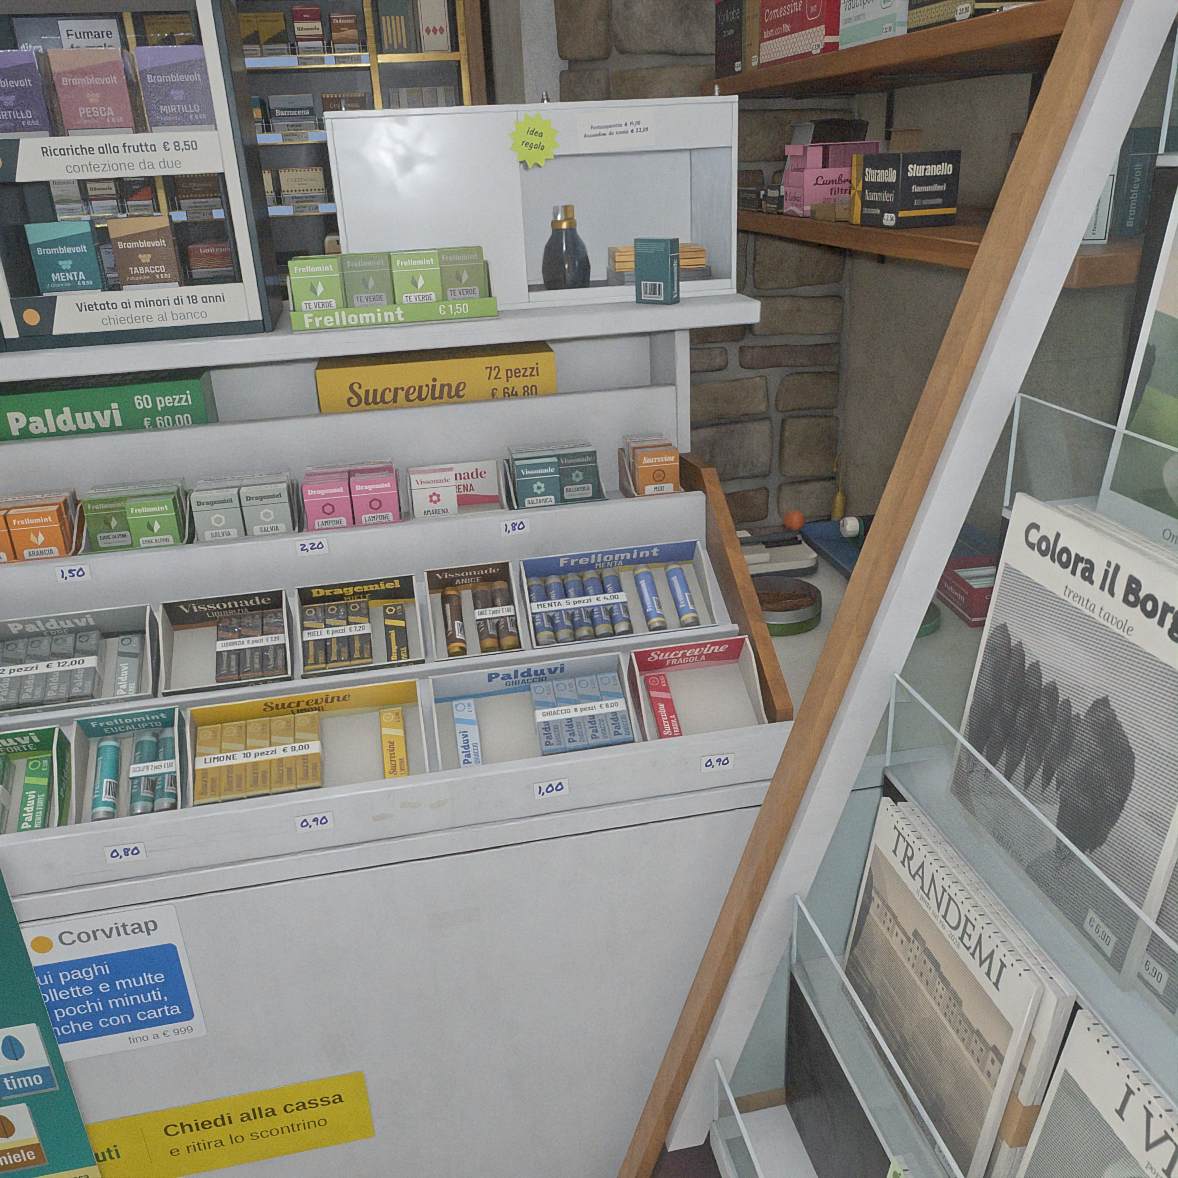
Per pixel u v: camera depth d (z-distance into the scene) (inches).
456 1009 37.67
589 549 42.02
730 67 62.08
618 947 38.10
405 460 43.55
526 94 72.17
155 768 34.46
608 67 68.48
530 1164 41.36
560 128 38.72
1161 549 23.71
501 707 37.61
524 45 70.87
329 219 98.12
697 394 74.26
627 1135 41.84
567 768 35.00
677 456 42.25
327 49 91.84
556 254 42.23
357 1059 37.62
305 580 40.14
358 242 38.93
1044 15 32.65
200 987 35.12
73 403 40.97
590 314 39.12
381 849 34.50
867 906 32.40
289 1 90.96
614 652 37.33
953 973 27.69
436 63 94.64
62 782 33.95
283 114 86.82
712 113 39.49
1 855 32.09
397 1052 37.87
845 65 46.35
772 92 60.78
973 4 37.19
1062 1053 24.17
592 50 68.41
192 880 33.52
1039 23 32.93
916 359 65.25
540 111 38.37
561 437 44.52
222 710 35.26
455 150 38.35
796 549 54.94
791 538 53.81
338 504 40.22
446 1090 39.03
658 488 42.62
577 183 45.16
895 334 67.58
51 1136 35.96
